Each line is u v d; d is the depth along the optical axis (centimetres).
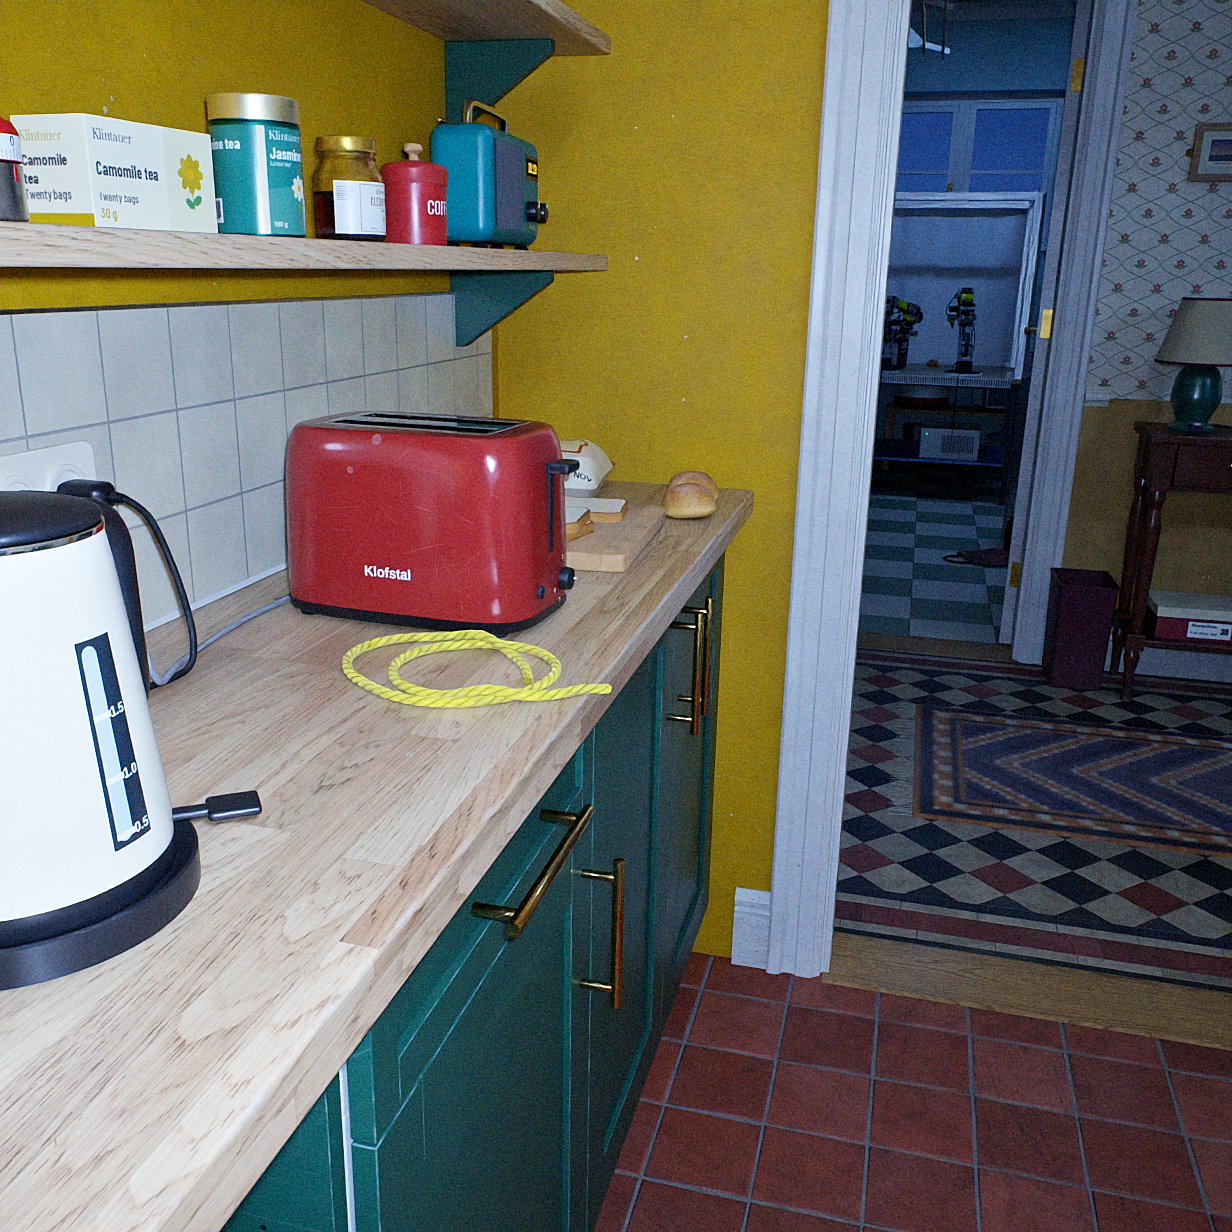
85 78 97.4
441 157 147.6
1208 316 324.5
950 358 720.0
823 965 214.4
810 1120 177.7
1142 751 316.5
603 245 188.1
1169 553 368.9
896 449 694.6
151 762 62.2
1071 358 358.7
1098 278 349.8
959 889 244.8
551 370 196.1
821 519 189.6
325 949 59.9
